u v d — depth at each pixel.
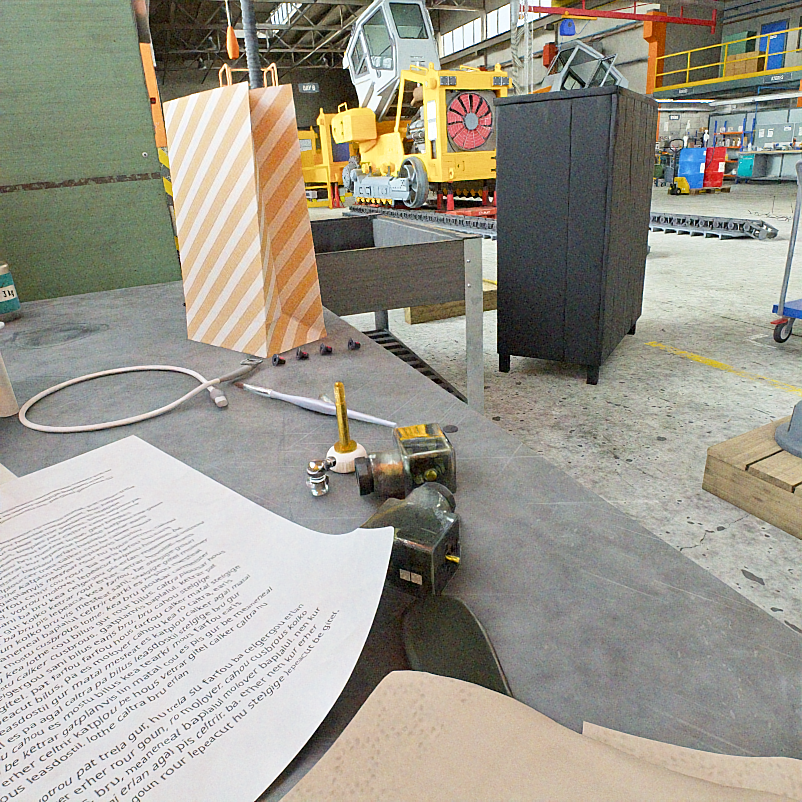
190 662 0.203
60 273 1.092
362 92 11.495
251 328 0.548
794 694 0.176
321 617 0.212
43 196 1.039
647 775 0.138
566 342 2.509
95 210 1.081
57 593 0.241
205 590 0.239
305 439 0.373
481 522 0.276
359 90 11.620
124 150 1.068
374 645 0.208
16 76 0.962
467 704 0.161
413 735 0.158
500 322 2.643
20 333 0.708
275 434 0.383
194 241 0.573
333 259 1.582
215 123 0.503
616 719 0.174
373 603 0.193
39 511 0.304
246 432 0.389
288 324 0.572
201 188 0.541
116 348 0.610
